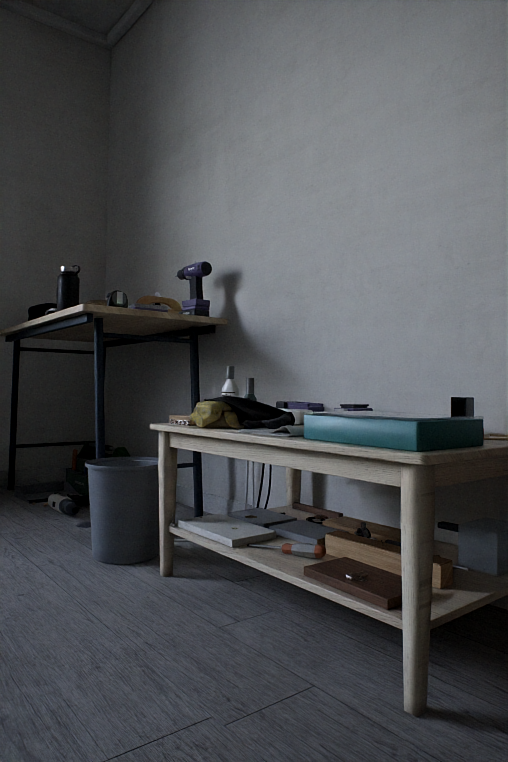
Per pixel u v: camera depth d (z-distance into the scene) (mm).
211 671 1001
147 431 2785
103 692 924
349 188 1739
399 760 758
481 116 1387
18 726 824
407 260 1559
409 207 1557
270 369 2028
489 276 1363
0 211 2888
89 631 1160
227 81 2291
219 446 1318
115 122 3195
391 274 1602
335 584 1045
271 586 1446
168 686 947
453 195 1447
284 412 1426
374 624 1213
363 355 1679
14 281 2930
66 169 3107
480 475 988
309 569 1106
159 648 1088
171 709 878
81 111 3162
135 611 1270
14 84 2933
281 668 1015
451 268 1448
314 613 1271
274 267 2023
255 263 2113
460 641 1130
